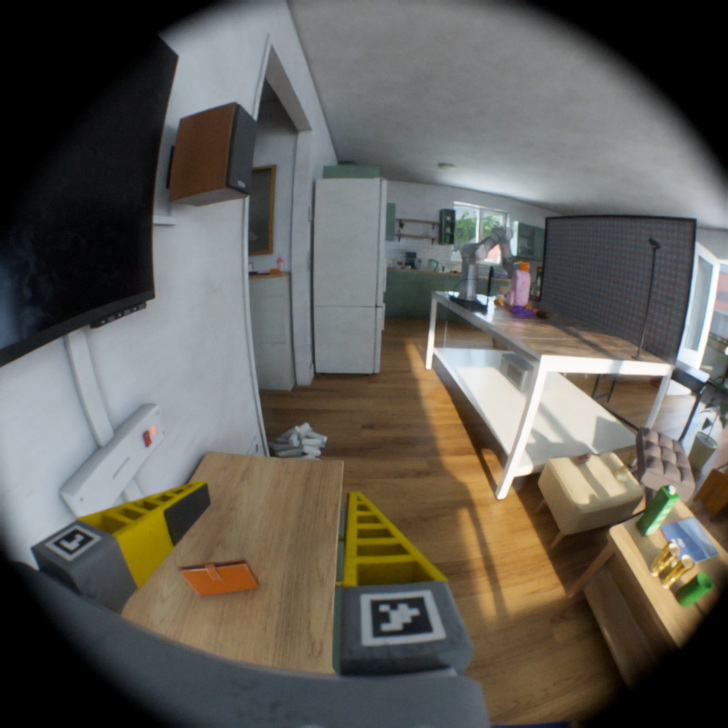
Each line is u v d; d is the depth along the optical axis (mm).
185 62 281
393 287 5118
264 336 2284
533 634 668
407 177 4550
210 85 417
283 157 1888
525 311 1900
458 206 5135
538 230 4869
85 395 304
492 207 5006
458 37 775
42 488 191
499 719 375
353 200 2192
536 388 1123
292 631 337
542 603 793
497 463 1691
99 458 316
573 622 659
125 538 55
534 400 1147
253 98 691
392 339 4072
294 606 385
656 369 1149
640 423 2034
